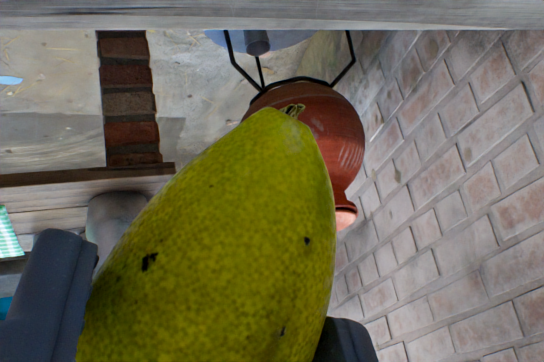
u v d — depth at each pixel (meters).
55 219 1.148
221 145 0.118
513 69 1.053
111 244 1.039
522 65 1.027
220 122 2.434
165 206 0.113
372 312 1.709
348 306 1.881
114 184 1.054
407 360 1.524
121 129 1.148
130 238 0.113
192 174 0.115
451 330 1.317
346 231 1.849
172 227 0.108
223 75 2.112
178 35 1.848
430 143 1.336
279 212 0.109
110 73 1.195
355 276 1.807
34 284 0.094
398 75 1.457
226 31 1.307
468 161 1.199
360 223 1.747
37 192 1.019
